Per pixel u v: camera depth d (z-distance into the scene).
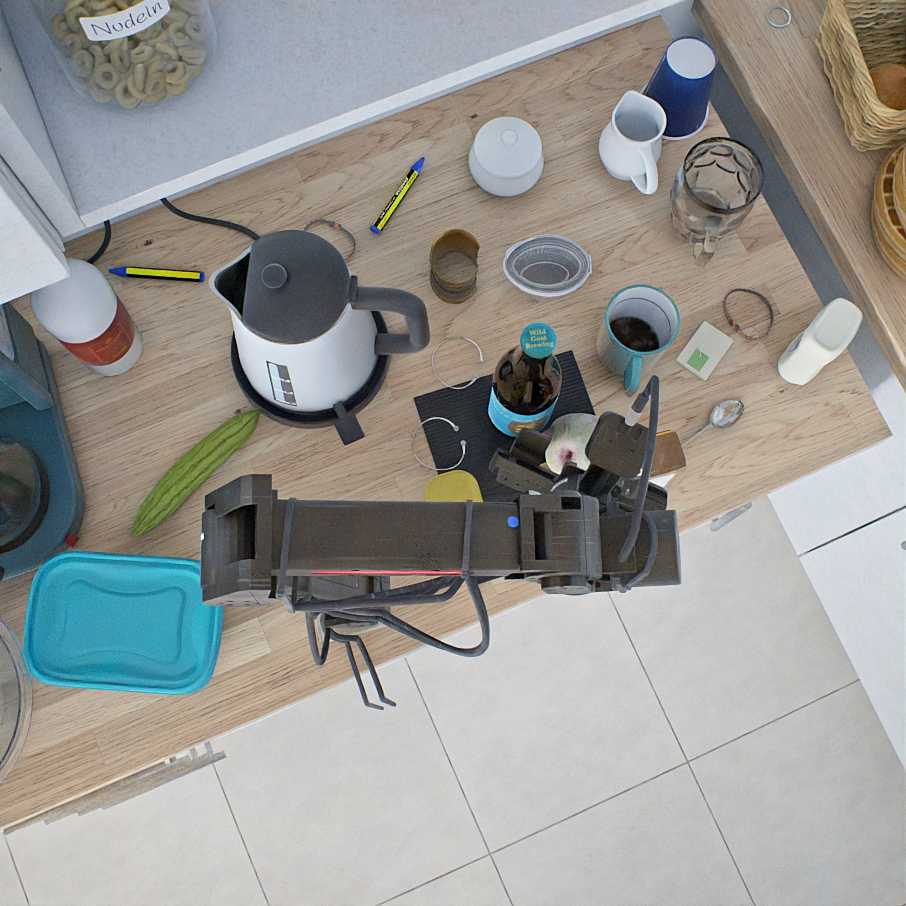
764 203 1.388
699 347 1.336
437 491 1.210
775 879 2.056
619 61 1.432
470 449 1.304
